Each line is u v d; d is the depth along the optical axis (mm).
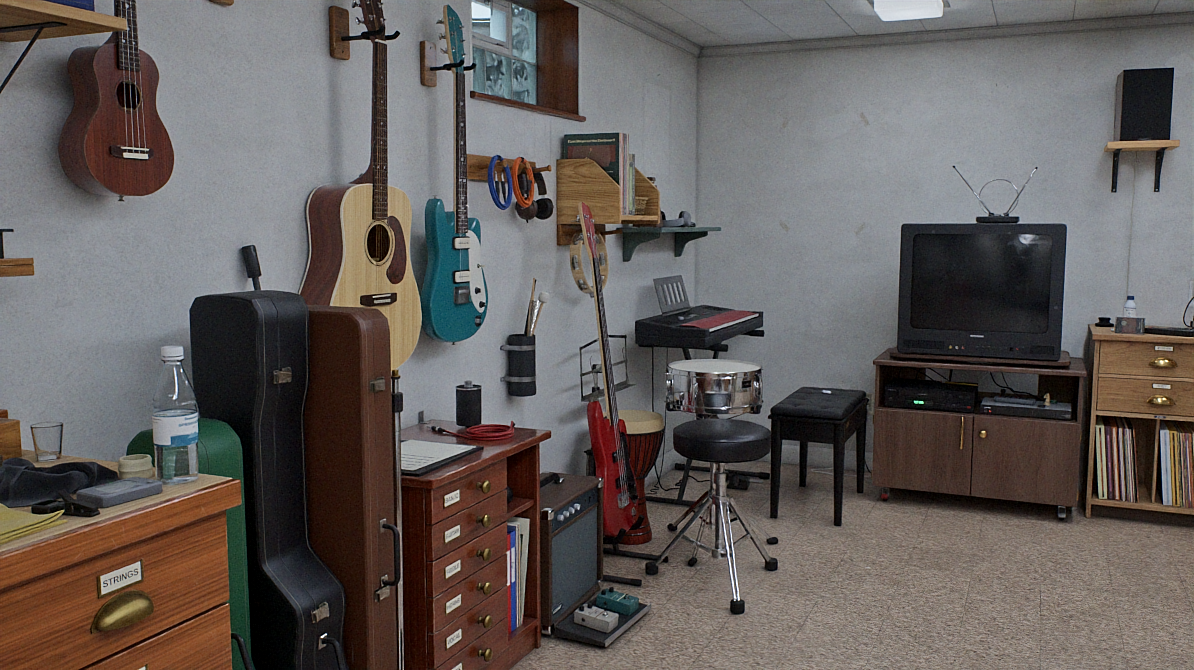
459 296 2958
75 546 1305
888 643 3009
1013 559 3760
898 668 2840
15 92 1792
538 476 2919
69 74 1834
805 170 5068
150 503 1437
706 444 3295
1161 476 4190
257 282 2310
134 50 1877
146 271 2071
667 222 4503
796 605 3306
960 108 4744
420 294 2991
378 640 2126
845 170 4988
